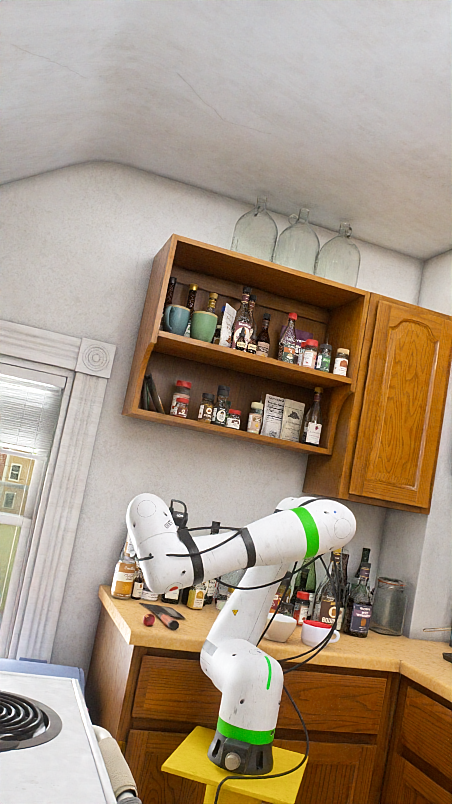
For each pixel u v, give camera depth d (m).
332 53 1.665
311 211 2.623
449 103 1.774
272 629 1.976
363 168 2.212
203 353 2.366
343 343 2.545
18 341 2.343
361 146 2.078
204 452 2.542
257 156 2.267
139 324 2.495
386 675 2.043
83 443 2.391
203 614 2.196
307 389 2.682
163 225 2.548
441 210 2.402
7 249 2.364
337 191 2.412
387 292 2.835
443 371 2.511
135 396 2.270
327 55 1.676
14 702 1.047
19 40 1.534
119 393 2.456
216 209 2.619
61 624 2.340
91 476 2.405
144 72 1.885
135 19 1.629
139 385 2.277
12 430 2.356
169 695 1.812
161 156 2.394
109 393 2.444
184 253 2.368
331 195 2.453
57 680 1.217
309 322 2.704
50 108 1.938
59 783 0.828
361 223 2.645
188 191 2.588
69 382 2.402
